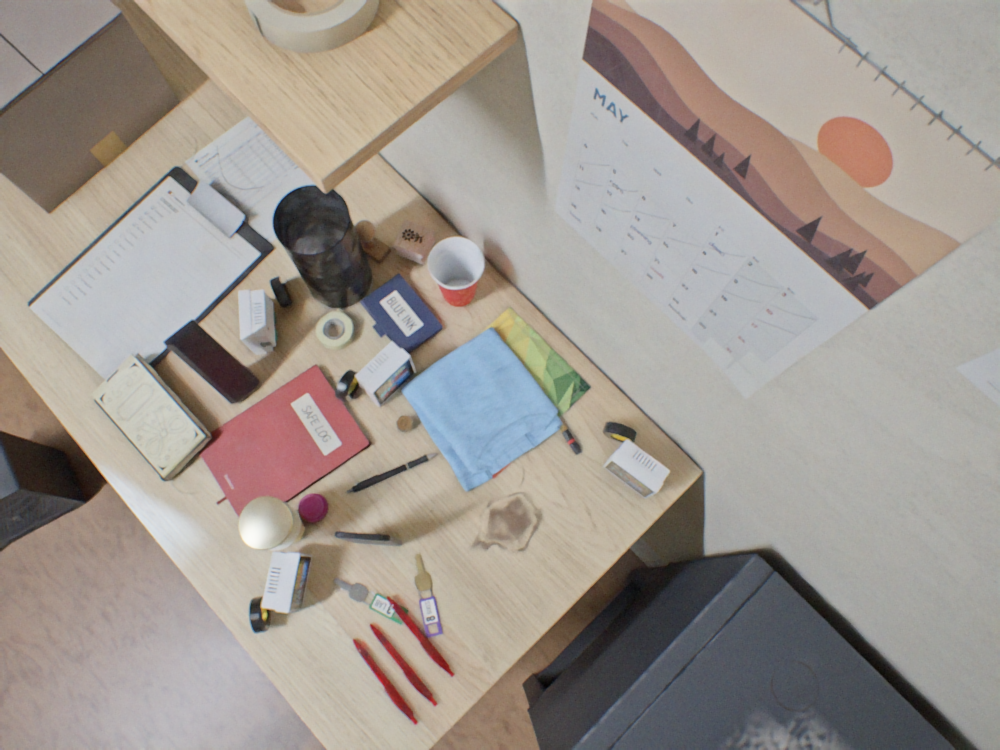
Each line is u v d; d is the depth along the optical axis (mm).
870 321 551
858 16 384
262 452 1064
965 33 347
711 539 1310
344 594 1025
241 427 1073
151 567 1905
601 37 554
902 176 430
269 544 920
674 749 975
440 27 624
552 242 916
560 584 1029
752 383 754
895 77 392
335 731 979
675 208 641
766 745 976
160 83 1166
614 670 1146
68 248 1159
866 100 412
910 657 968
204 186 1165
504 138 813
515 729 1808
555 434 1084
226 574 1031
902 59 382
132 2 1281
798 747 975
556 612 1019
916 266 471
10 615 1873
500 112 777
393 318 1115
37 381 1103
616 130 627
